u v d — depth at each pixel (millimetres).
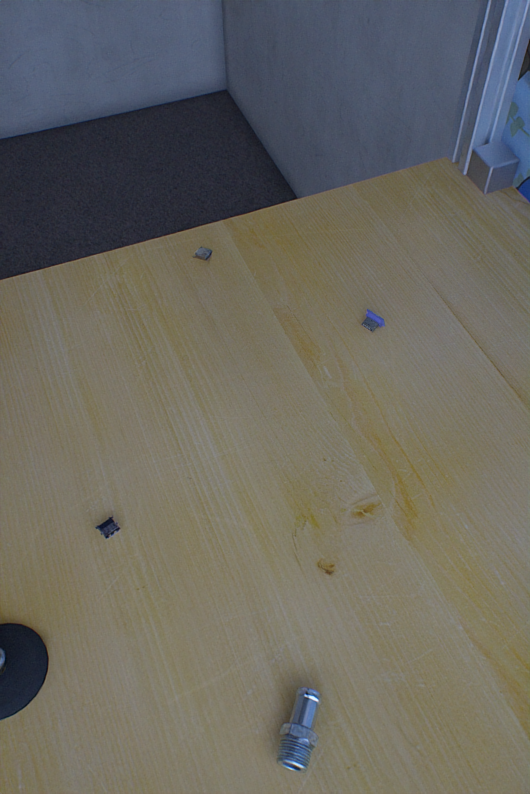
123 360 727
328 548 603
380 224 837
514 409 680
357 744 516
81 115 2252
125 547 608
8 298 781
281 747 500
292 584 585
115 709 534
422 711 528
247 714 529
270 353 728
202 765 511
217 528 616
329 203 861
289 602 576
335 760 511
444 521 615
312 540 607
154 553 604
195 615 572
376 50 1400
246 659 552
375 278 786
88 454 663
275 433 671
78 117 2253
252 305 767
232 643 559
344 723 524
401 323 747
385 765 508
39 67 2110
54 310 769
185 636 563
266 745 517
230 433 672
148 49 2178
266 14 1860
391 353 724
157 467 653
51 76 2139
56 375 718
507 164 838
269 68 1948
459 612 569
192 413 687
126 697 538
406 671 544
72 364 726
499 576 585
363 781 503
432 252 807
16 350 738
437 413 680
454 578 585
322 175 1820
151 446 666
